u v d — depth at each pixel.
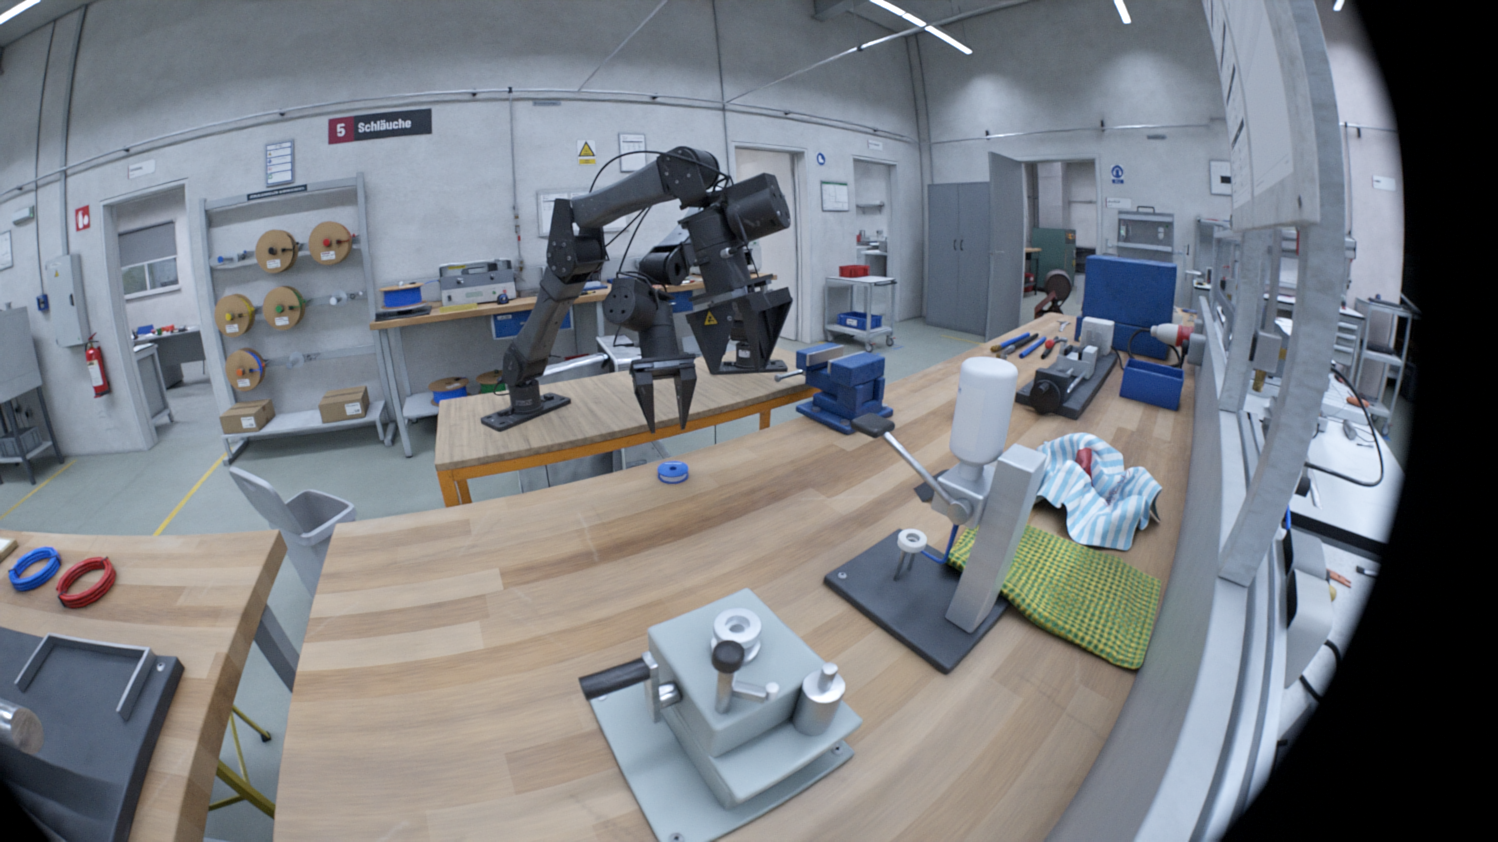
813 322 4.650
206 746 0.159
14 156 1.218
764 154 5.226
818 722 0.197
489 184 3.177
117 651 0.176
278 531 0.500
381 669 0.308
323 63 2.505
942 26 4.243
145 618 0.255
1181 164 2.032
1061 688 0.187
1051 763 0.129
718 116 3.840
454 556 0.499
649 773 0.221
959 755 0.177
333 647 0.321
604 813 0.192
